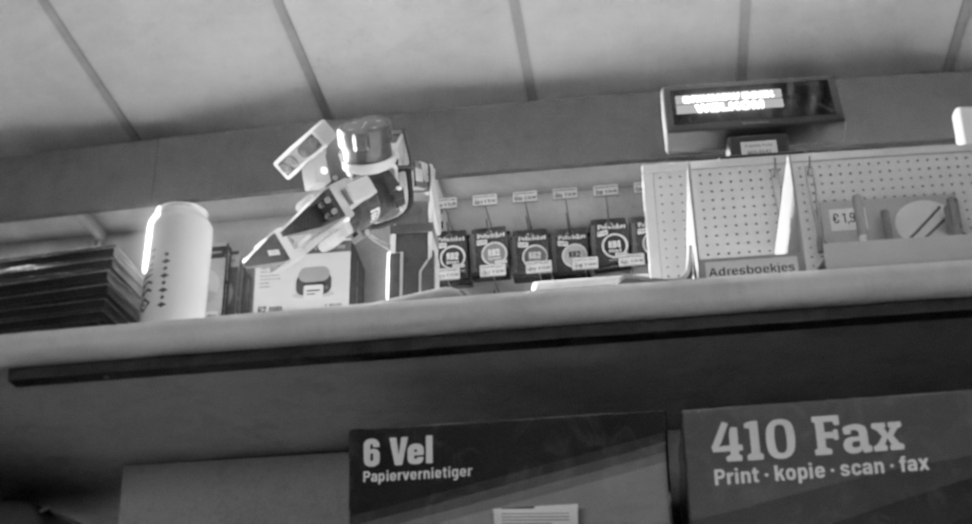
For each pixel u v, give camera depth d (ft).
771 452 3.514
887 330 3.786
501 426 3.726
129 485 4.570
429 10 10.553
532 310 3.648
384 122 4.741
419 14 10.595
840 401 3.557
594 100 10.436
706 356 3.910
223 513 4.497
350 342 3.701
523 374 3.981
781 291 3.604
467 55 11.152
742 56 11.290
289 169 4.746
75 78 11.092
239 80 11.299
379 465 3.707
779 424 3.545
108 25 10.448
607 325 3.650
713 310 3.625
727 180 5.120
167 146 10.645
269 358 3.703
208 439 4.399
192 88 11.362
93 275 4.047
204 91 11.417
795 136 5.326
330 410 4.193
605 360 3.907
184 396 4.033
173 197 10.431
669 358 3.913
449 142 10.394
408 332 3.678
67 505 5.043
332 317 3.693
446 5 10.504
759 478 3.487
